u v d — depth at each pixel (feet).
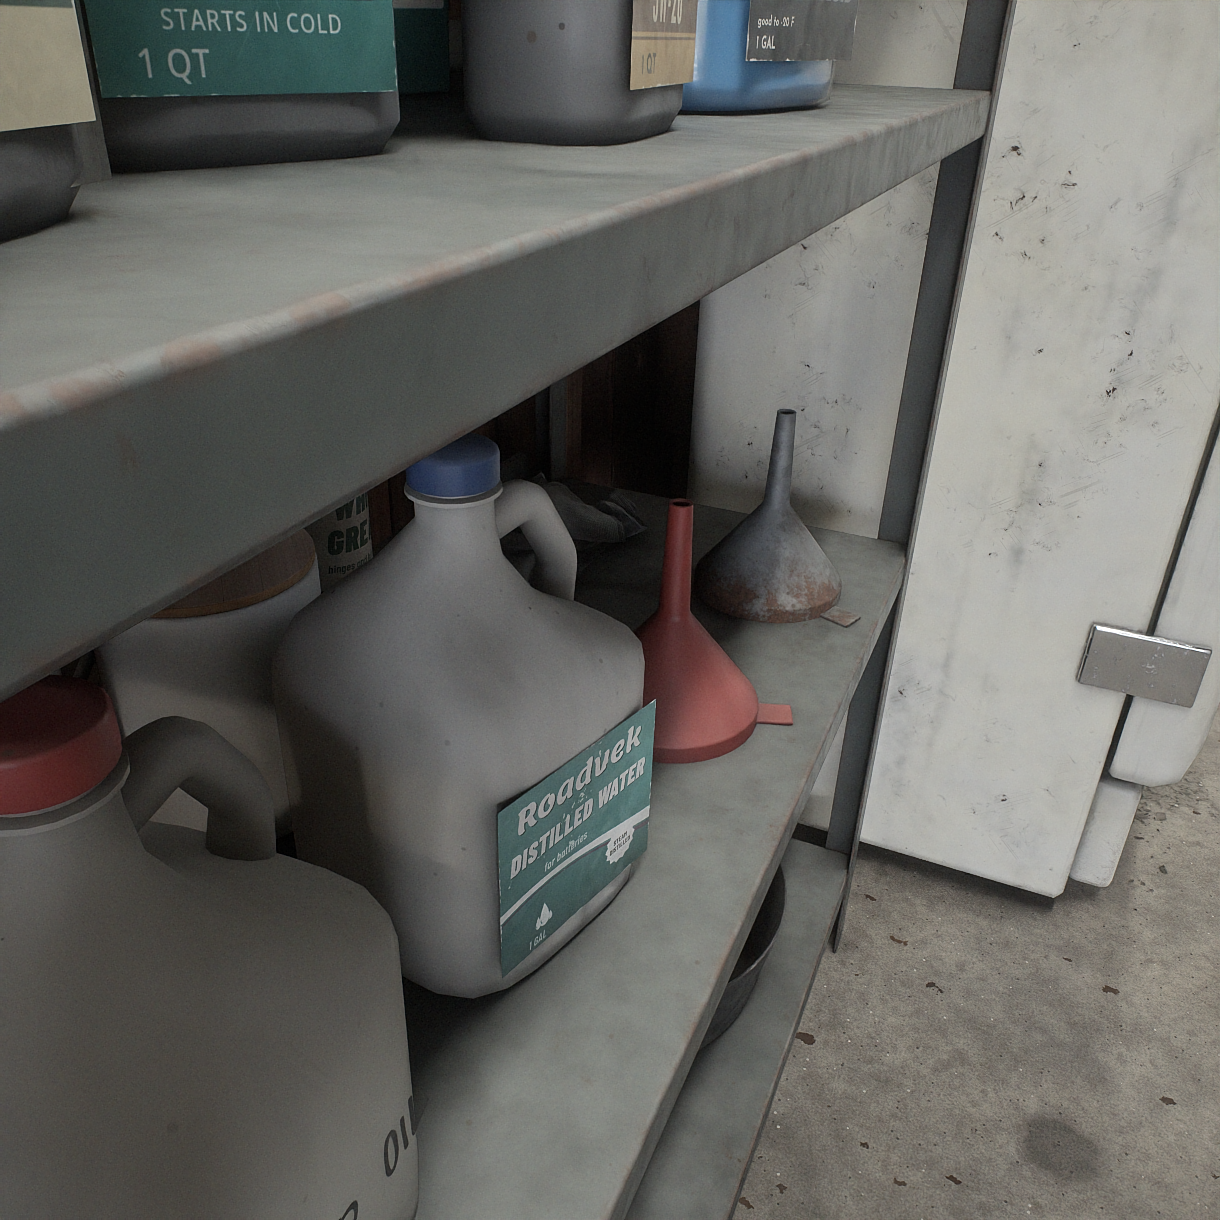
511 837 1.512
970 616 3.682
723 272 0.942
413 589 1.494
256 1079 0.946
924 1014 3.704
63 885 0.910
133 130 0.773
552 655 1.545
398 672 1.459
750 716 2.306
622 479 5.327
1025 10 2.865
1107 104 2.882
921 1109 3.375
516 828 1.515
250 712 1.807
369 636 1.487
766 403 3.647
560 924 1.715
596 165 0.929
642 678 1.728
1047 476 3.372
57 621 0.359
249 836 1.209
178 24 0.766
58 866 0.914
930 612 3.736
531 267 0.612
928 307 2.913
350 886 1.210
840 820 3.789
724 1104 2.926
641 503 3.448
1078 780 3.786
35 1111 0.839
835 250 3.335
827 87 1.753
